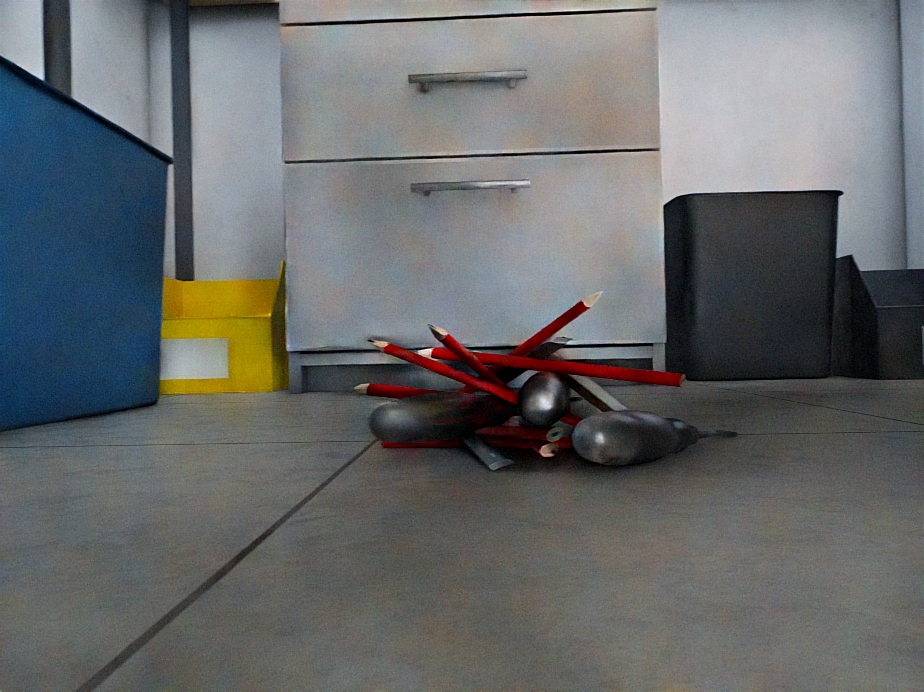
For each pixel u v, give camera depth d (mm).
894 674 136
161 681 140
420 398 403
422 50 1031
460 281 1028
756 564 205
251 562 218
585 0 1021
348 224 1035
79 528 266
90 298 740
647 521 256
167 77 1627
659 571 200
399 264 1032
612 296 1018
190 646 157
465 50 1029
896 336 1056
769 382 1065
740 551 217
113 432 590
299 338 1038
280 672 143
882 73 1558
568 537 238
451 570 206
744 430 508
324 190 1037
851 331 1144
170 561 221
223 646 156
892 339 1056
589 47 1021
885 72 1558
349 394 1013
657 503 285
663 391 925
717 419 582
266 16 1618
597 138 1020
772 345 1126
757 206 1116
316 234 1037
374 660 147
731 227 1117
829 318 1127
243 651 153
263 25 1618
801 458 383
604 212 1019
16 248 622
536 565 208
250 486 340
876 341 1061
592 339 1019
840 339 1186
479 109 1027
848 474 336
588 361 1077
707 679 136
